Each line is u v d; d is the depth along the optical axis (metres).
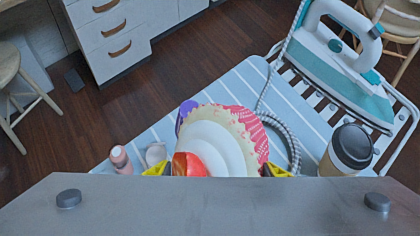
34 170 1.404
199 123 0.152
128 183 0.070
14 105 1.529
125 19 1.439
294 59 0.582
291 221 0.053
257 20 2.100
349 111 0.532
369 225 0.051
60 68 1.806
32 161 1.432
